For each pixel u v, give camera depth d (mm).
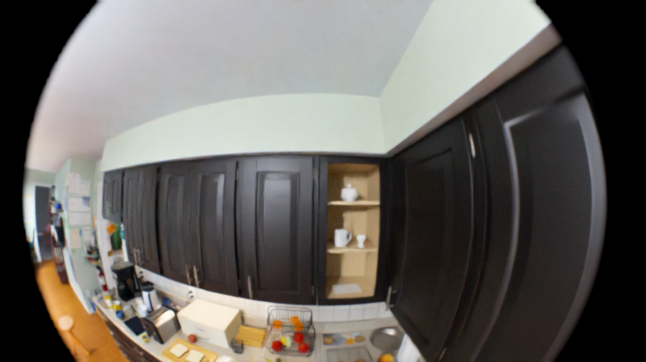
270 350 782
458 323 251
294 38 410
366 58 491
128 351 402
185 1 160
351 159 784
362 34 379
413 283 489
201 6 203
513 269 147
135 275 900
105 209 770
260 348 786
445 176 376
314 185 778
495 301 161
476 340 162
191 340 653
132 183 773
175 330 679
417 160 514
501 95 156
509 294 138
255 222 752
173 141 745
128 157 747
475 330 179
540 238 100
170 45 300
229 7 242
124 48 182
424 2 196
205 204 759
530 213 128
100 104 351
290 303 747
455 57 217
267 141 737
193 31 286
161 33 229
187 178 765
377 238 848
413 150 537
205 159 790
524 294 102
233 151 737
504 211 187
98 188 1095
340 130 738
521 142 140
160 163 794
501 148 188
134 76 346
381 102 723
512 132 158
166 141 746
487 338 141
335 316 1031
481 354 131
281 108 746
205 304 944
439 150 392
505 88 149
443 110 318
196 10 210
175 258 743
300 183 760
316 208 772
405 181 608
